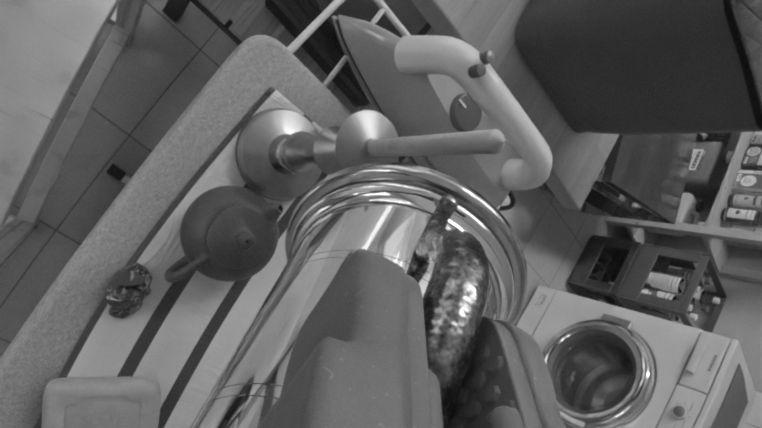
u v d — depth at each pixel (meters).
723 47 0.420
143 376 0.393
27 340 0.340
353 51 0.453
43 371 0.349
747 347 1.867
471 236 0.085
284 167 0.400
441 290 0.070
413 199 0.163
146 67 1.102
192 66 1.160
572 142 0.698
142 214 0.372
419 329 0.059
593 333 1.740
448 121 0.461
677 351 1.510
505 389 0.061
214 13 0.973
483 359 0.069
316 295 0.131
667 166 1.733
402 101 0.460
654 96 0.524
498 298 0.170
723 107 0.480
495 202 0.523
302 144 0.361
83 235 1.091
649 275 1.955
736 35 0.400
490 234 0.165
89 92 0.932
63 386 0.339
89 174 1.076
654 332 1.602
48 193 0.937
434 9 0.527
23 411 0.345
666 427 1.400
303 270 0.146
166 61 1.124
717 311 1.992
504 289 0.174
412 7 1.033
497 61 0.584
